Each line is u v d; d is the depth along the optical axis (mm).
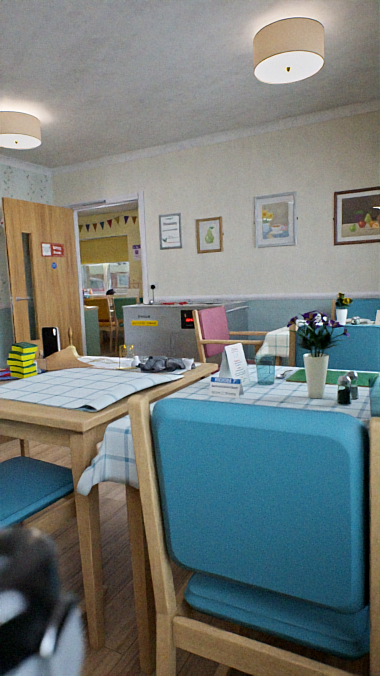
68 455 2932
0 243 4867
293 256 4206
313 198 4054
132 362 1993
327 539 718
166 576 910
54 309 5162
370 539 683
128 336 4305
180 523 847
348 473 673
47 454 2964
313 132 3983
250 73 3113
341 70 3124
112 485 2468
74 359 2201
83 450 1262
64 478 1514
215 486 789
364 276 3931
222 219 4499
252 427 726
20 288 4723
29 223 4811
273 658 837
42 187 5379
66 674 176
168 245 4829
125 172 4979
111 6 2299
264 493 748
